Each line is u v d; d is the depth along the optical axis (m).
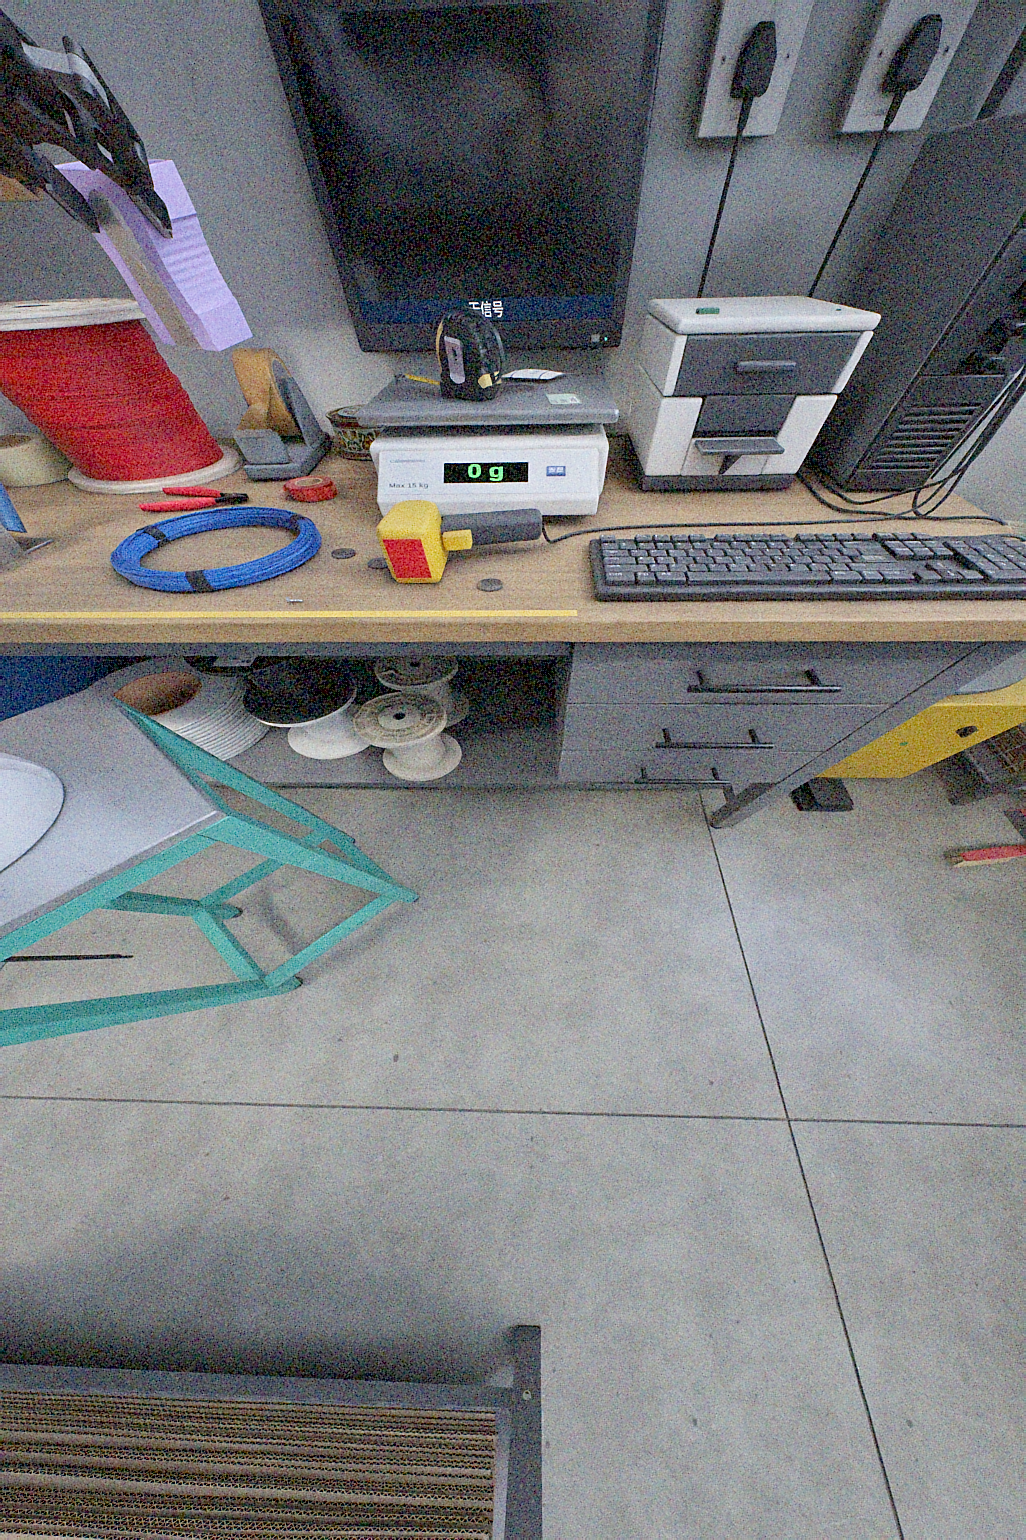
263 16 0.380
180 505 0.515
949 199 0.387
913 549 0.385
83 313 0.428
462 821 1.101
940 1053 0.775
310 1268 0.625
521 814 1.111
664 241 0.523
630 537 0.457
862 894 0.962
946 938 0.899
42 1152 0.711
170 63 0.422
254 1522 0.385
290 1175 0.688
